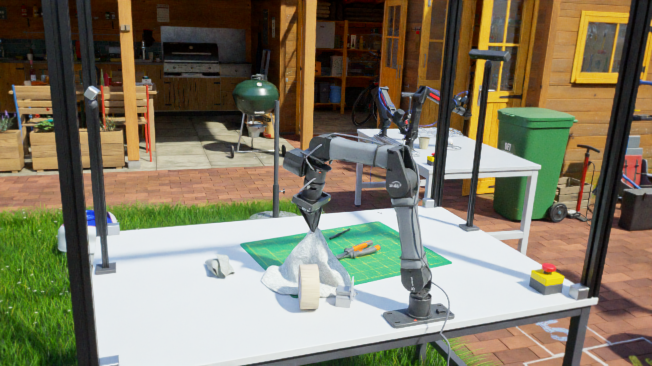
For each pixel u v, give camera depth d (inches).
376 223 86.02
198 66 366.71
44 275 134.90
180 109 370.76
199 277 65.76
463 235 82.55
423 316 57.14
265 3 342.94
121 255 71.14
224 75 373.48
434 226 85.93
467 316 58.96
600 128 213.81
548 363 106.48
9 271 129.40
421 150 160.20
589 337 116.28
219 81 373.29
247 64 374.73
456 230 84.54
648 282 143.74
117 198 196.04
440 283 66.48
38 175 221.16
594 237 62.73
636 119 194.32
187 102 370.86
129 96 227.89
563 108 206.04
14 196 194.70
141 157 256.48
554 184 184.59
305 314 58.16
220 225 83.04
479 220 186.69
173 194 203.07
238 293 62.19
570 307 63.13
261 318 57.05
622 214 183.71
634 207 178.72
